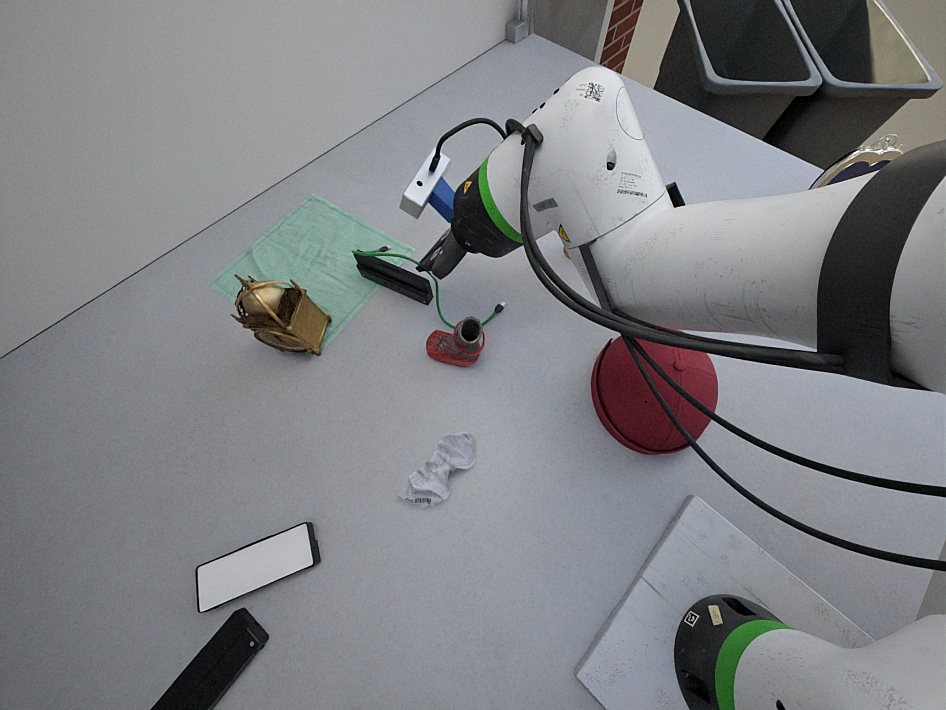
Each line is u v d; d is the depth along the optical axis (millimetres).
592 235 310
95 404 565
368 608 451
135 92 522
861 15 996
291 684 422
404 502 501
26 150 481
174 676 426
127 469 524
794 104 934
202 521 494
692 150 781
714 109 894
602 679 407
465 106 853
